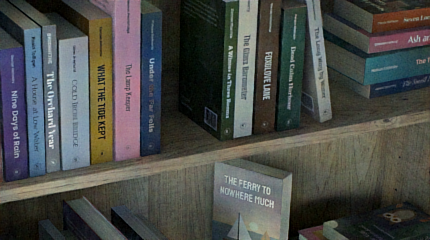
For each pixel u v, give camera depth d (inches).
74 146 63.50
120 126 64.13
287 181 78.54
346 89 74.76
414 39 73.09
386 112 71.51
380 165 88.81
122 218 71.80
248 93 67.05
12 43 60.06
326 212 88.44
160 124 65.16
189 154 65.88
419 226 81.73
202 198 83.05
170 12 75.97
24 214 77.46
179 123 69.71
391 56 72.26
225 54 65.16
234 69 65.81
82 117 62.99
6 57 59.60
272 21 65.61
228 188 80.63
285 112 68.37
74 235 71.10
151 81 63.80
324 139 69.36
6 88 60.29
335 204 88.49
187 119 70.25
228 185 80.54
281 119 68.46
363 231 81.01
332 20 75.04
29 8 62.48
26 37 59.68
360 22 73.21
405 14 72.71
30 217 77.74
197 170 81.89
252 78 66.75
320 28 67.16
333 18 74.92
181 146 66.82
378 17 72.05
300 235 83.10
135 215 73.21
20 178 62.75
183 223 83.23
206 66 67.16
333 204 88.41
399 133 86.65
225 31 64.56
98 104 63.16
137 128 64.64
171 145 66.93
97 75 62.42
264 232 80.36
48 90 61.59
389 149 88.12
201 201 83.12
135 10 61.67
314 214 88.02
